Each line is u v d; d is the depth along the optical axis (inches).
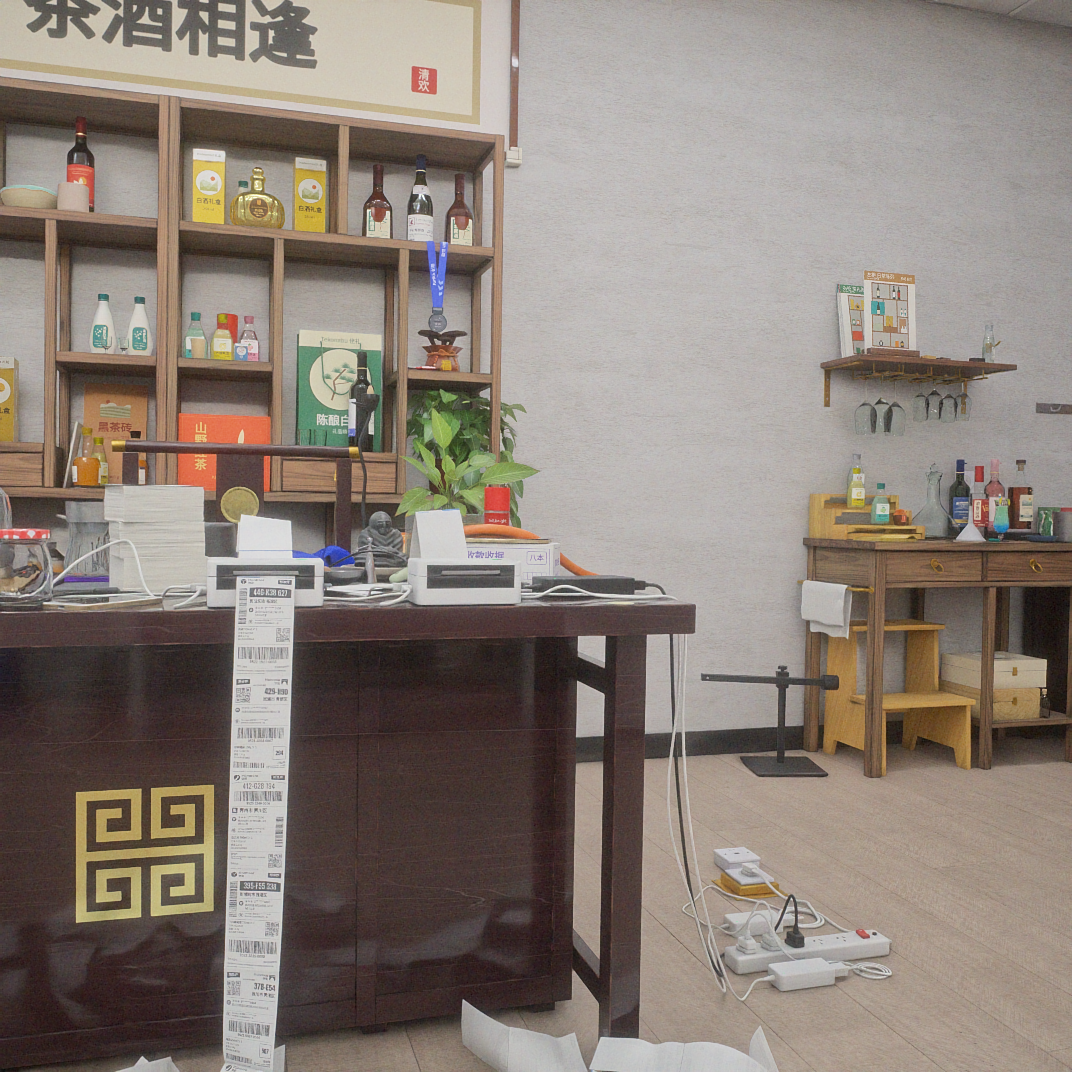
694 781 133.24
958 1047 67.27
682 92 144.14
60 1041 61.49
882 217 153.79
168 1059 58.94
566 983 70.52
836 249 151.73
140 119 119.47
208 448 101.19
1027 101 160.63
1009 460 161.49
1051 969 79.08
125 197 124.08
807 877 98.62
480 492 87.11
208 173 119.66
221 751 63.85
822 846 107.89
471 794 68.45
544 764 69.83
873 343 145.36
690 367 145.64
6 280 120.66
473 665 68.24
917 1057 65.98
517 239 138.01
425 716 67.43
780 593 150.69
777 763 141.14
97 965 62.14
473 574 58.87
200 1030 63.78
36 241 120.27
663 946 82.48
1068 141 163.06
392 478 122.08
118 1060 64.09
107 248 123.21
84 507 72.98
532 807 69.68
